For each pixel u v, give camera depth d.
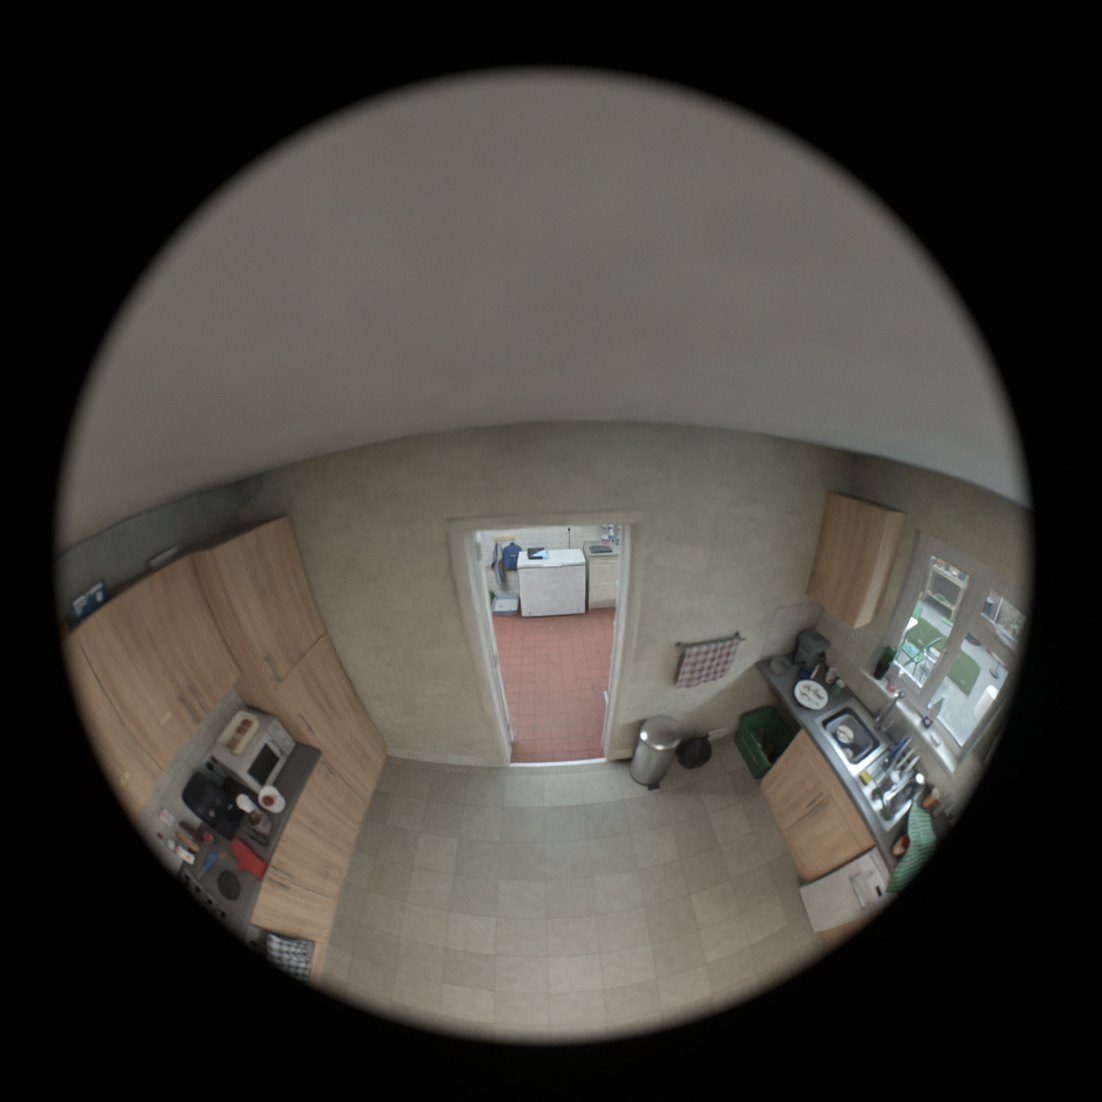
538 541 4.556
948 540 0.526
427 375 0.324
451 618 1.547
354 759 1.522
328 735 1.345
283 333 0.112
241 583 0.921
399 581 1.465
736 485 1.315
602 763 2.044
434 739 1.950
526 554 4.285
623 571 1.572
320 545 1.383
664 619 1.579
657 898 0.898
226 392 0.146
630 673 1.714
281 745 1.039
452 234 0.077
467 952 0.571
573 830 1.499
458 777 1.937
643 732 1.726
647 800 1.657
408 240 0.074
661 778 1.788
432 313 0.159
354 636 1.596
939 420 0.119
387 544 1.392
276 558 1.180
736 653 1.710
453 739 1.942
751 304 0.122
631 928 0.721
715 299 0.130
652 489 1.325
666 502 1.347
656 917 0.762
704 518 1.376
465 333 0.209
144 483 0.211
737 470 1.288
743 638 1.580
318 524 1.340
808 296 0.084
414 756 2.039
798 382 0.262
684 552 1.439
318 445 0.799
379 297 0.118
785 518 1.378
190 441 0.200
